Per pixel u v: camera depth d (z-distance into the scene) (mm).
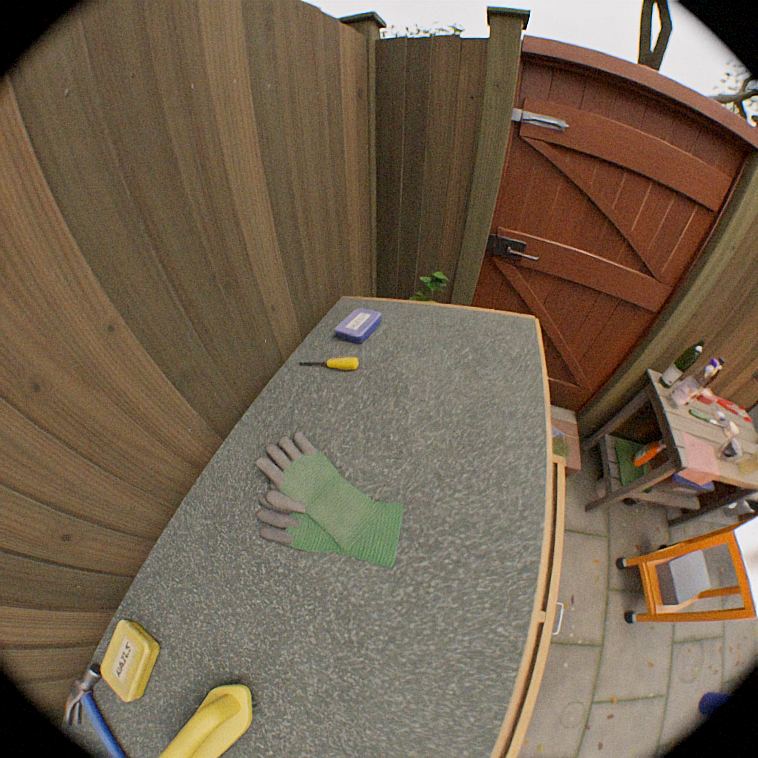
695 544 508
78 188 161
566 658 643
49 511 187
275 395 528
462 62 472
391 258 1117
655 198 531
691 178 401
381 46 490
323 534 315
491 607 227
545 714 476
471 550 282
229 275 466
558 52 337
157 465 391
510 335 564
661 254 642
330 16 320
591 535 1038
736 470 501
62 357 204
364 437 430
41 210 130
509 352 525
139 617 218
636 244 663
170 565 286
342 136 612
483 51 421
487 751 102
